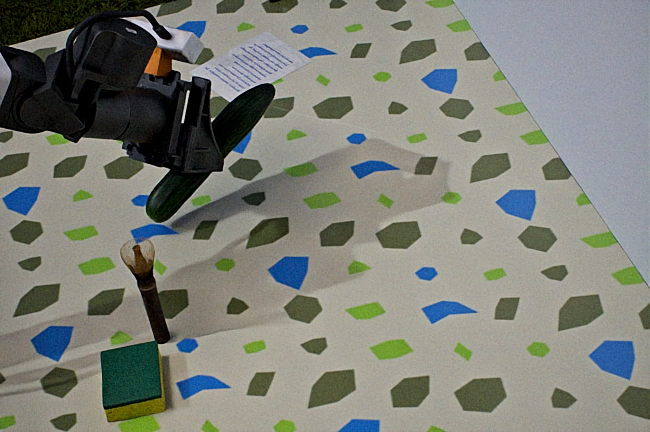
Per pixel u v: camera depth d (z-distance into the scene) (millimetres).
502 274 1660
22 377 1641
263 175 1844
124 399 1563
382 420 1527
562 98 1720
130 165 1894
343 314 1647
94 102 1604
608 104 1575
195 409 1572
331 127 1897
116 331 1675
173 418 1567
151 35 1626
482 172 1793
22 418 1596
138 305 1701
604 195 1673
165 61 1683
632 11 1434
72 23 3561
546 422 1497
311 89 1962
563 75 1693
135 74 1605
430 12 2057
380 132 1876
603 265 1650
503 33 1876
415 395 1546
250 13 2115
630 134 1536
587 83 1621
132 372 1590
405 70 1966
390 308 1644
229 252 1748
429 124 1875
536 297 1627
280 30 2073
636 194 1570
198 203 1821
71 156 1924
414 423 1519
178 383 1603
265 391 1578
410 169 1815
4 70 1542
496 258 1681
